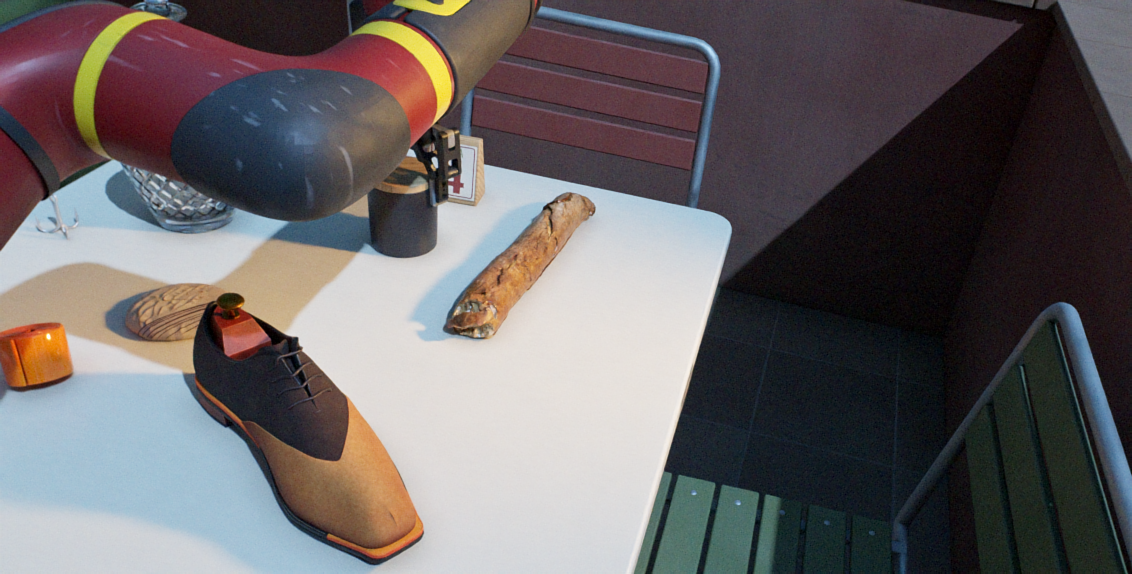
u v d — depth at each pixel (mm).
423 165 1136
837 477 2018
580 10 2248
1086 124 1623
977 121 2201
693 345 1082
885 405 2251
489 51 804
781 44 2196
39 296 989
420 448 884
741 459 2020
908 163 2288
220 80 610
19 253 1044
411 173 1115
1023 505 989
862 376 2334
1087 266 1432
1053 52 2010
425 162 1091
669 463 1978
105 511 779
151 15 641
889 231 2393
